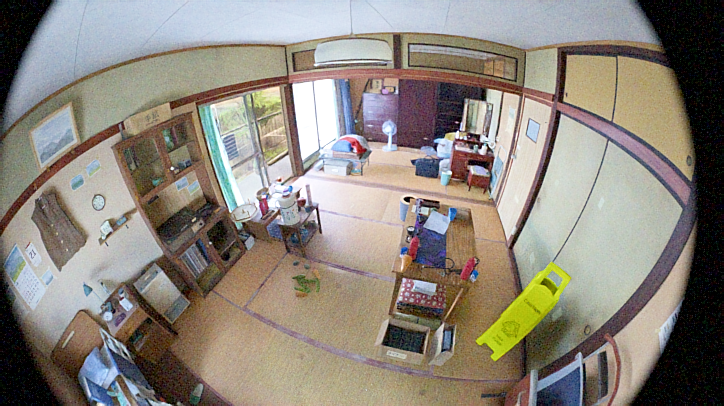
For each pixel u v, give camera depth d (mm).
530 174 1865
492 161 3199
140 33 632
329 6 1233
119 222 1133
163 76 1334
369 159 4649
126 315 931
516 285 1731
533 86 1655
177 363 1163
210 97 1945
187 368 1153
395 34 2250
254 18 1237
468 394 979
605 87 535
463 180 3619
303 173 4155
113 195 1122
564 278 782
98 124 861
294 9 1213
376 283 2038
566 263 998
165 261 1700
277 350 1456
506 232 2368
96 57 491
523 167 2066
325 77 2921
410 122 4849
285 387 1179
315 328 1649
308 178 4029
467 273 1153
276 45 2624
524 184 2009
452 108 4272
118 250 1176
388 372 1275
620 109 426
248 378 1206
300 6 1164
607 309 422
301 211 2356
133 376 614
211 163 2169
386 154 4863
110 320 813
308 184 2274
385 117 5163
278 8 1128
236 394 1064
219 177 2386
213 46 1712
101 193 1001
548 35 867
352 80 5323
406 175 3940
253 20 1281
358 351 1454
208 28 1133
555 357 695
